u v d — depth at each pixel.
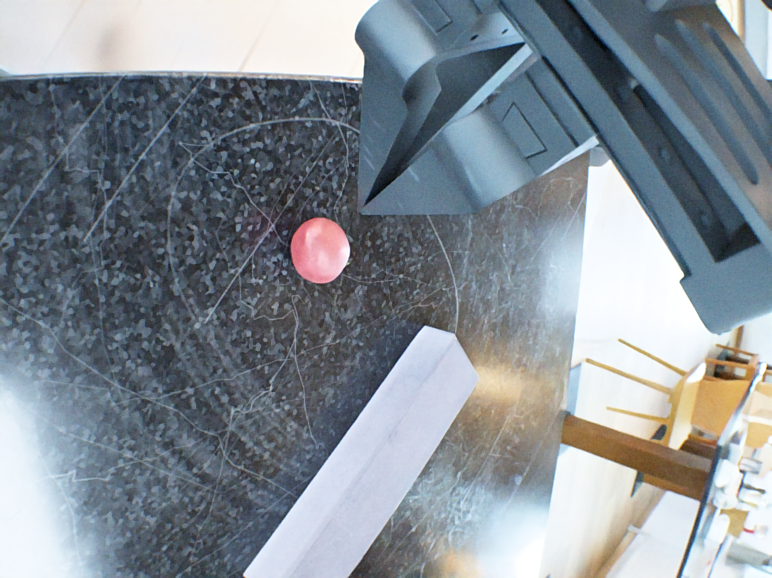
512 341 0.372
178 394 0.201
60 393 0.167
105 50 0.268
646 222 2.762
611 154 0.111
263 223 0.214
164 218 0.184
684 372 2.470
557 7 0.107
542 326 0.400
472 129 0.121
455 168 0.127
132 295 0.181
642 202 0.111
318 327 0.245
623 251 2.577
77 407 0.172
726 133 0.094
